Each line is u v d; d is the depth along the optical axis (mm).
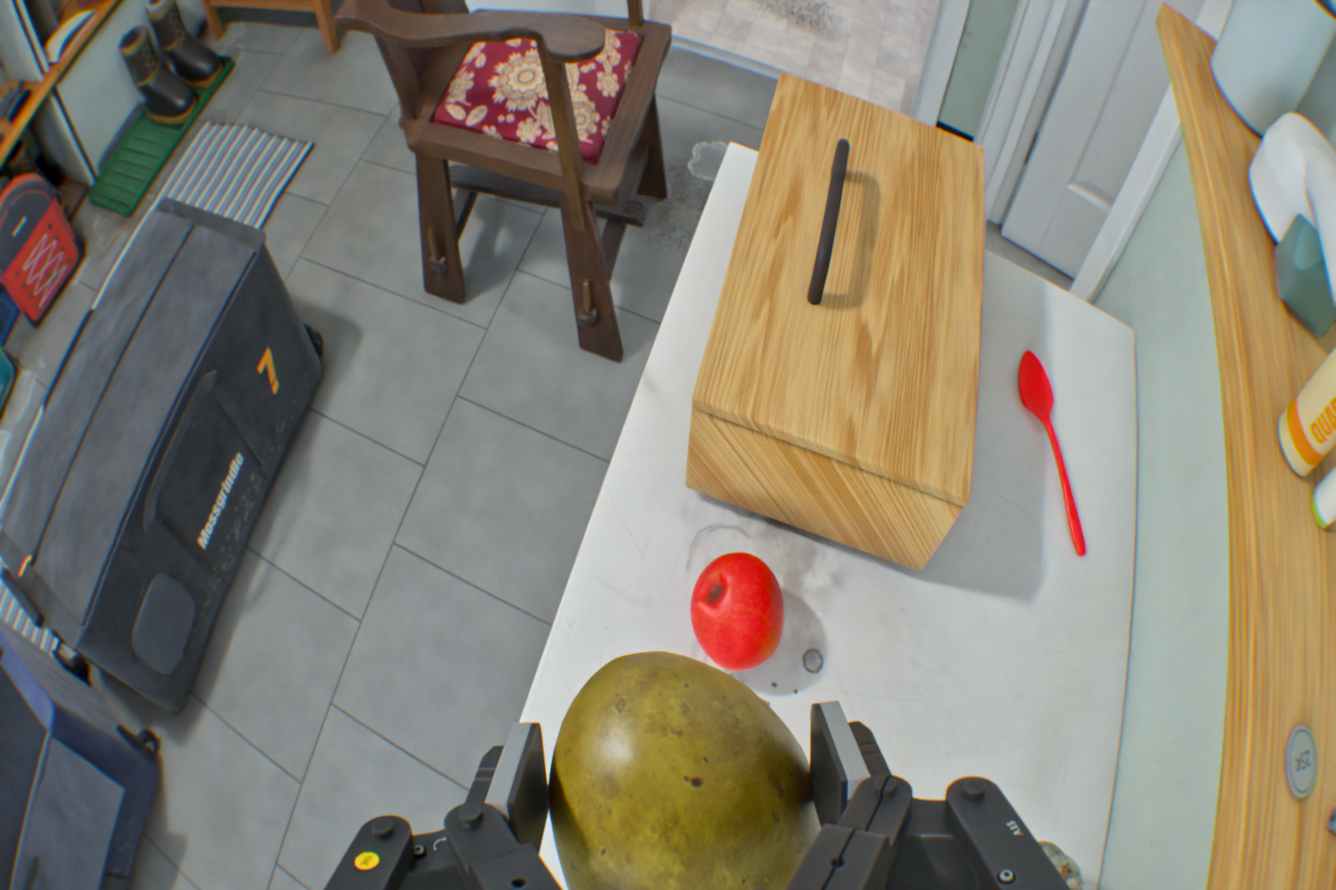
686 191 1866
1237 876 173
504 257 1770
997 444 572
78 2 1684
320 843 1235
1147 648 478
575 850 164
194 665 1311
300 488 1519
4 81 1568
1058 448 560
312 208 1836
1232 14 313
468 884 126
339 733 1323
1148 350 591
